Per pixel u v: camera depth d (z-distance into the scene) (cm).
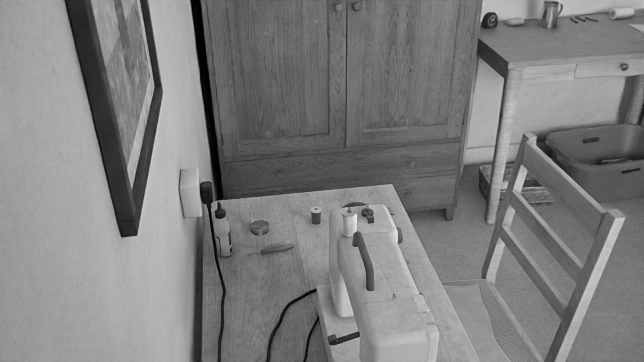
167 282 99.1
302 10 226.5
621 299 242.1
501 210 176.2
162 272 94.7
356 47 237.3
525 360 157.0
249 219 163.9
